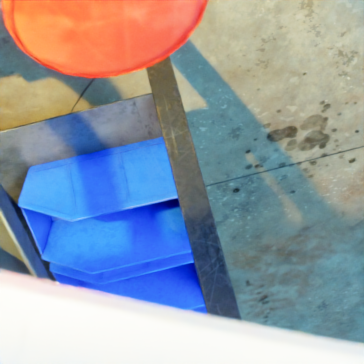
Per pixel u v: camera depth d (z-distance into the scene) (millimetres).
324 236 2730
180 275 2128
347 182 2538
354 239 2781
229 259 2717
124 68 321
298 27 2035
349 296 3062
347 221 2693
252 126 2267
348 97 2257
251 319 3037
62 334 70
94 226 1947
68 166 1805
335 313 3137
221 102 2175
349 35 2087
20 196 1776
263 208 2549
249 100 2190
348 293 3043
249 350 75
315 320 3144
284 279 2877
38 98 2037
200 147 2287
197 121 2210
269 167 2410
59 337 70
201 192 1576
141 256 1891
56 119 1730
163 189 1754
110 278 1921
